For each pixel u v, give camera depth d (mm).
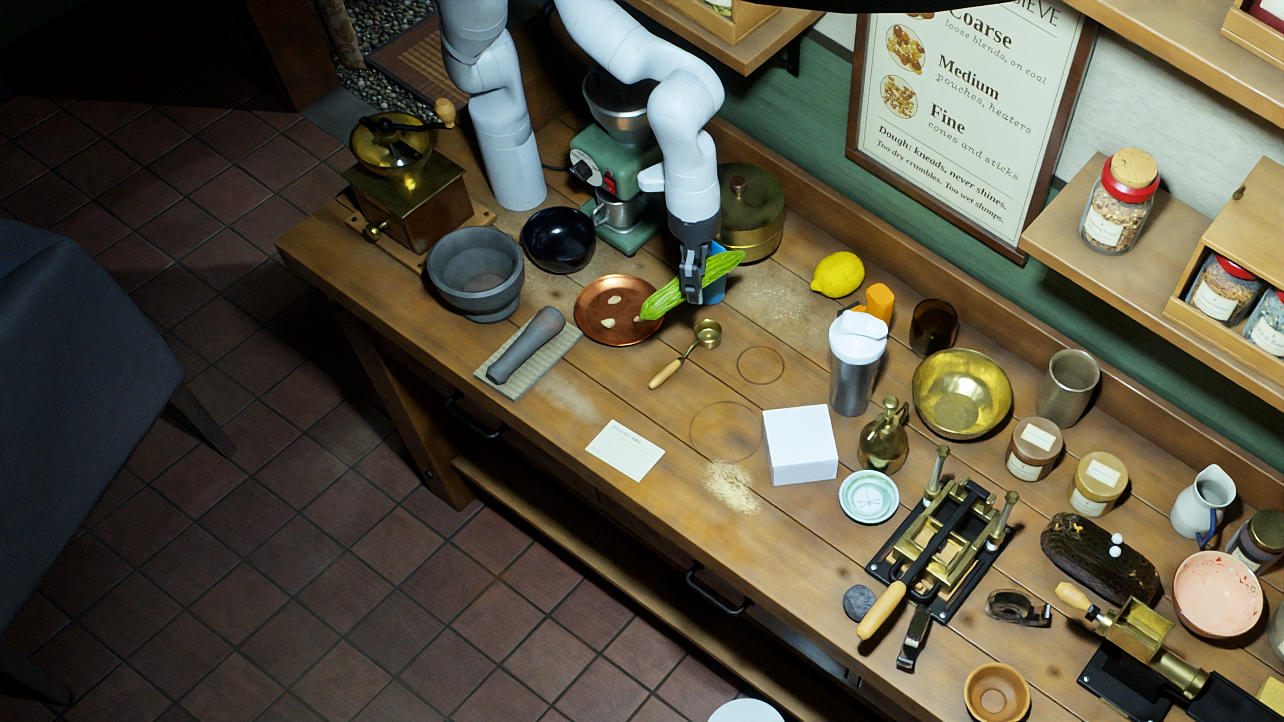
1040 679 1692
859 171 1881
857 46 1645
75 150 2946
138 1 3120
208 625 2443
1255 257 1298
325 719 2387
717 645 2369
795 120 1882
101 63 3085
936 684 1666
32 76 3002
